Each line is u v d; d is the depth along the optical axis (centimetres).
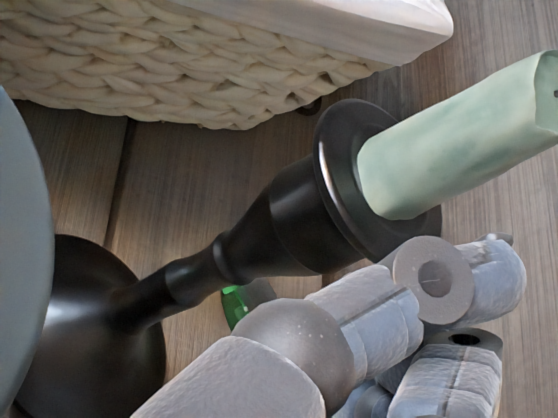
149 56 42.8
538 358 44.0
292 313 16.2
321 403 15.6
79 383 38.9
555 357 43.3
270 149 56.4
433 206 29.6
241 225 33.1
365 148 29.7
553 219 47.2
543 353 43.9
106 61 42.3
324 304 16.7
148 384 42.4
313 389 15.5
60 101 44.4
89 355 38.6
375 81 64.3
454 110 27.4
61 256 41.6
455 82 57.4
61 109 46.1
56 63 40.5
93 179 45.9
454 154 27.5
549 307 44.9
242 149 54.6
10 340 21.6
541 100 26.2
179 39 41.4
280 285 52.4
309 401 15.3
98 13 37.3
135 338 39.0
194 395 14.8
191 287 35.5
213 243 34.5
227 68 45.1
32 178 24.0
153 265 46.5
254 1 37.9
